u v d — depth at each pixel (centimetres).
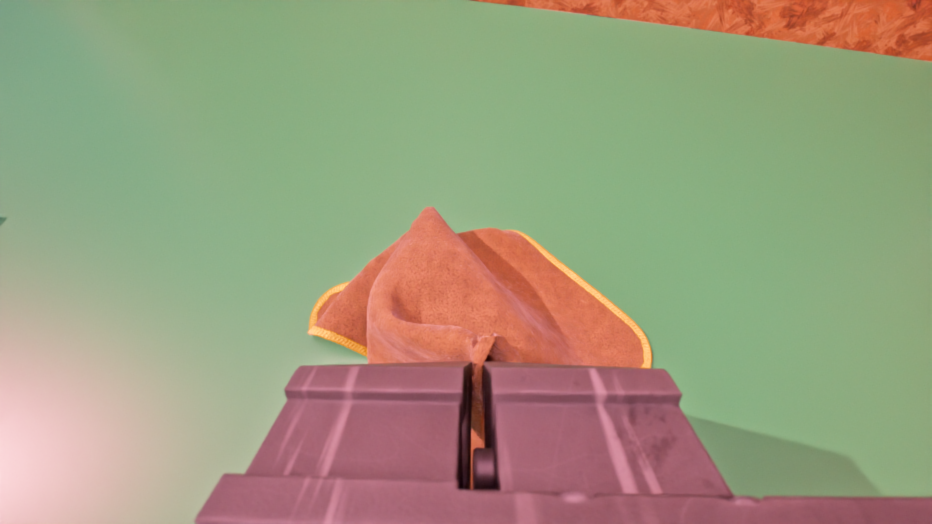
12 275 20.4
